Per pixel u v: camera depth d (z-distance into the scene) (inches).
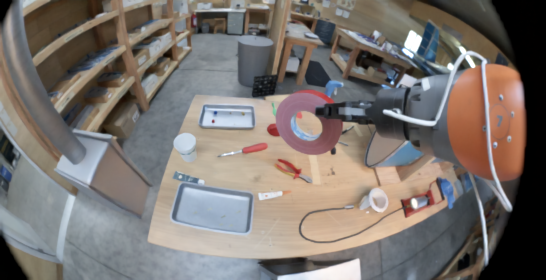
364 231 17.59
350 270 18.17
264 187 22.05
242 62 86.62
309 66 128.03
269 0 79.41
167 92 87.55
